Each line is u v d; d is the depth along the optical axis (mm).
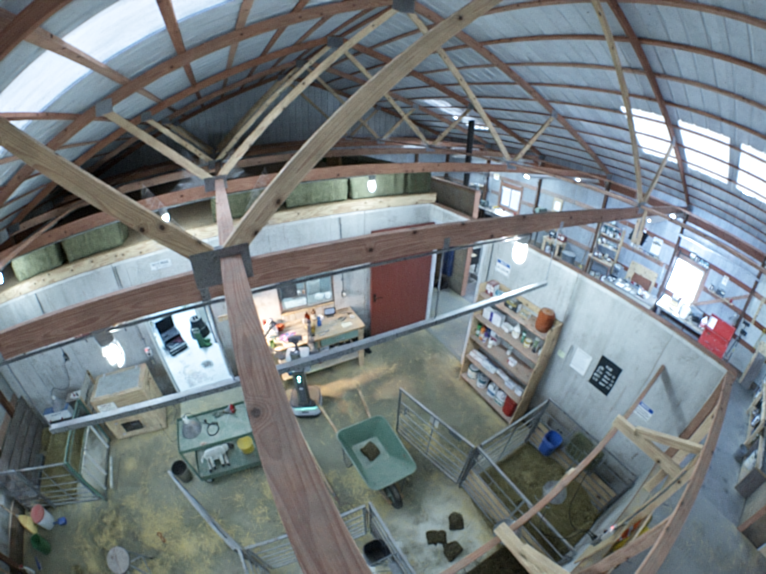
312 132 9787
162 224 1022
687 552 1905
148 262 3361
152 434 3708
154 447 3530
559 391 3566
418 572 2538
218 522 2826
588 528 2547
